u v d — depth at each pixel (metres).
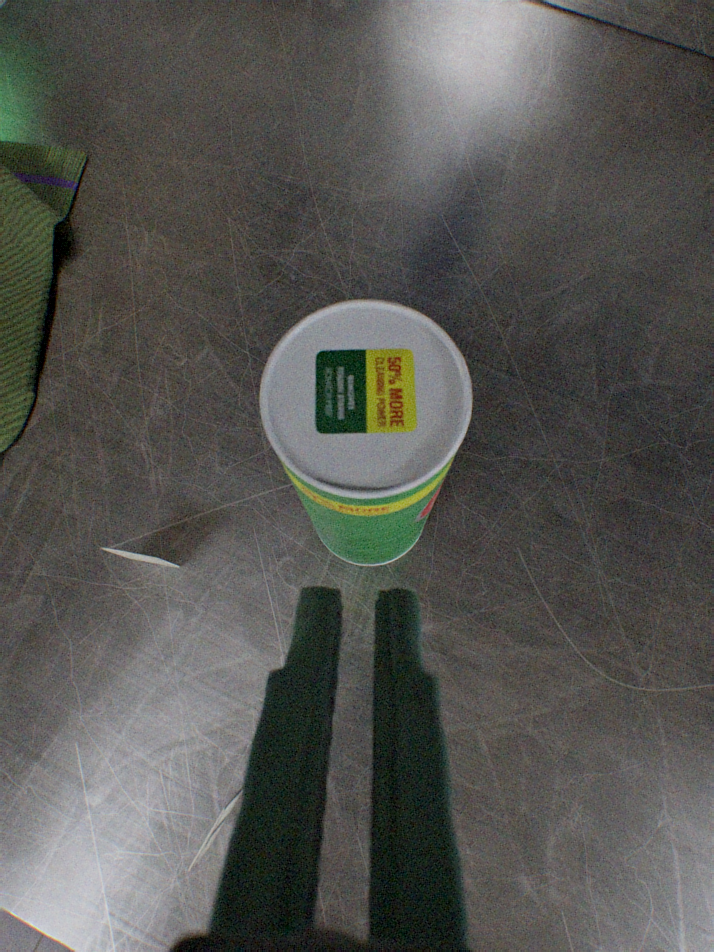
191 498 0.371
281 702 0.132
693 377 0.384
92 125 0.446
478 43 0.458
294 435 0.194
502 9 0.467
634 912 0.309
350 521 0.228
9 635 0.352
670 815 0.320
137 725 0.338
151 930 0.311
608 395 0.382
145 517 0.368
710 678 0.337
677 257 0.407
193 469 0.375
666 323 0.394
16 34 0.472
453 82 0.449
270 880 0.097
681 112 0.438
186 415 0.385
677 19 0.436
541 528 0.361
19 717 0.340
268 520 0.366
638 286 0.402
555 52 0.455
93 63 0.462
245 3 0.474
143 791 0.329
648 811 0.321
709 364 0.386
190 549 0.363
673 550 0.356
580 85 0.446
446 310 0.400
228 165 0.434
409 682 0.137
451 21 0.465
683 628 0.345
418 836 0.104
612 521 0.361
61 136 0.444
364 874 0.316
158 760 0.333
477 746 0.331
